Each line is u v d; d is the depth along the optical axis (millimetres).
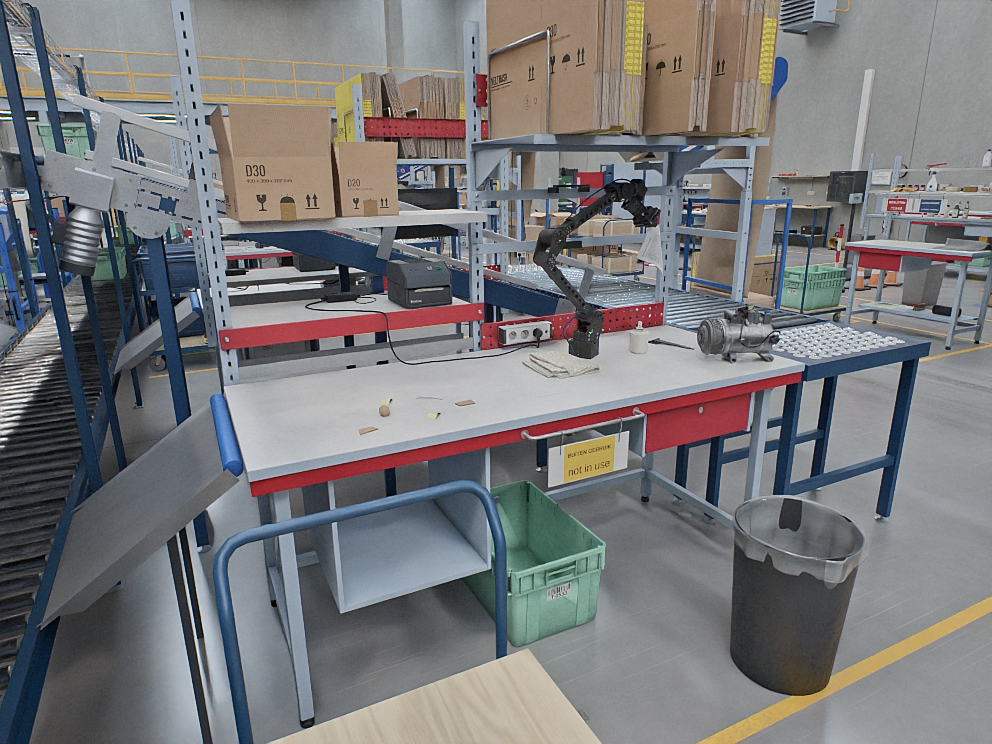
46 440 2737
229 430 1851
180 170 7343
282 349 4221
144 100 16179
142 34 24668
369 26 28138
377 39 28417
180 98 3349
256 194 1959
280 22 26601
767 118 2095
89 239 2279
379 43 28495
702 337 2400
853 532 2011
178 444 2040
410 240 7691
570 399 2046
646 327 3269
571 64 1869
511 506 2770
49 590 1706
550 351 2471
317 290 3837
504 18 2178
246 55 26366
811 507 2142
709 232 4710
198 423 2093
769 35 2012
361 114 3763
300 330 2293
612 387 2157
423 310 2481
